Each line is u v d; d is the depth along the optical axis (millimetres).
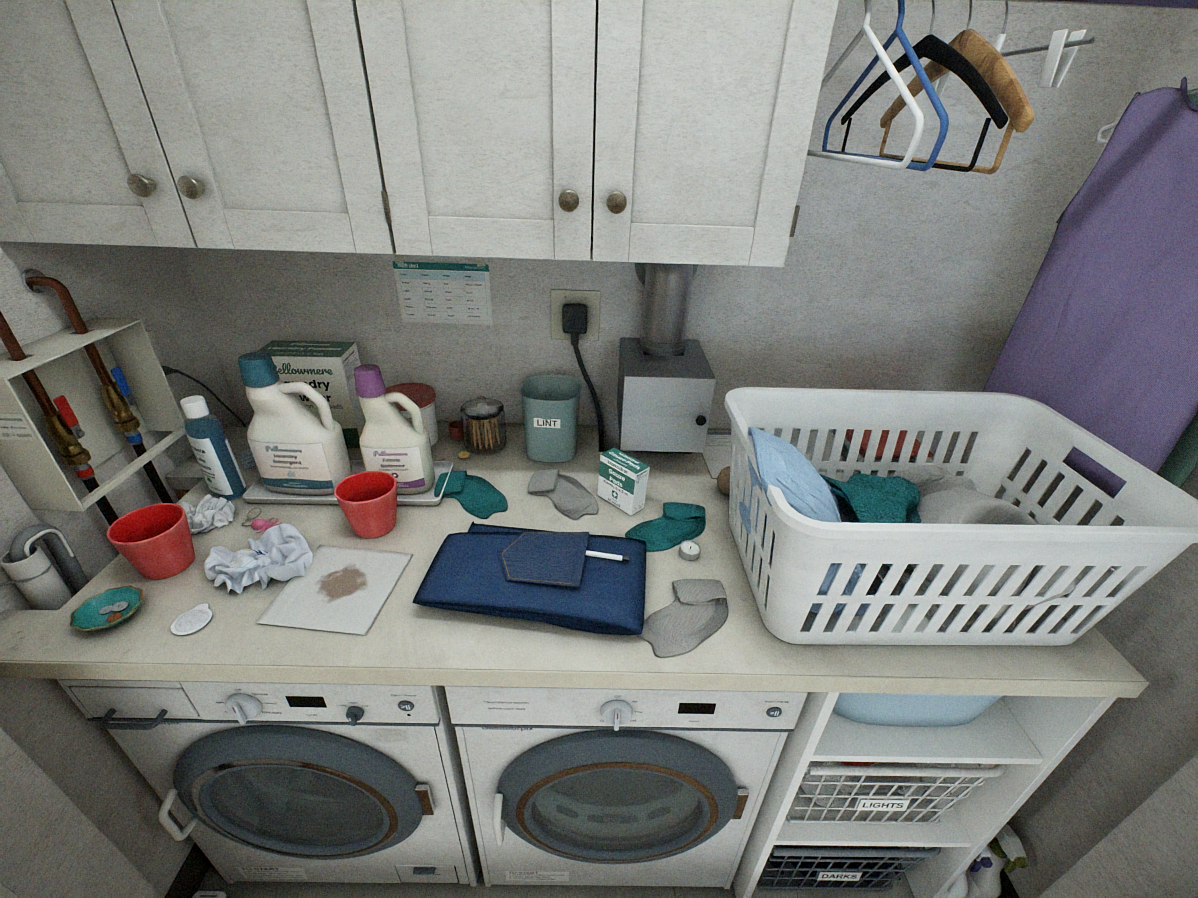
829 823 1169
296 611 869
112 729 881
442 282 1241
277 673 794
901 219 1175
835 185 1139
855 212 1167
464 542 967
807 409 1033
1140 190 892
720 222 830
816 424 1047
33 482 868
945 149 1104
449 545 963
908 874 1365
